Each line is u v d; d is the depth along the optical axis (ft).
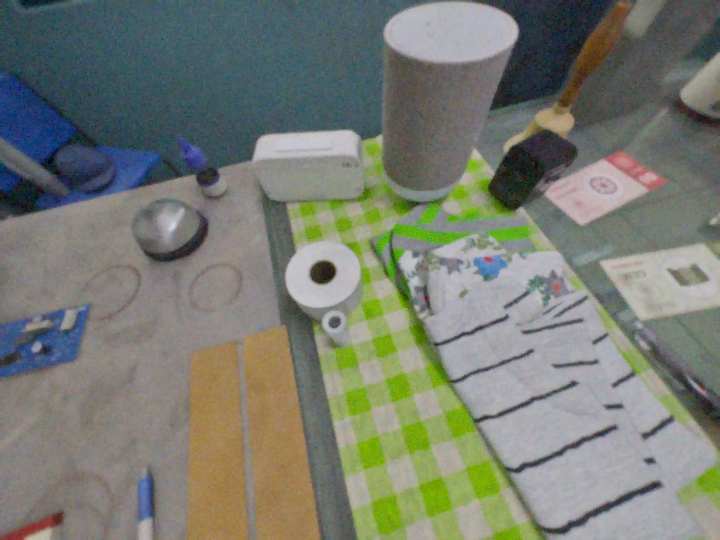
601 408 0.708
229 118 4.635
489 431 0.706
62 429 0.815
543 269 0.872
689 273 0.921
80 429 0.811
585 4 4.735
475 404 0.744
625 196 1.096
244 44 3.857
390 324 0.900
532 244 0.976
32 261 1.135
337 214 1.147
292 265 0.865
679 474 0.641
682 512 0.591
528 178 0.953
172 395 0.840
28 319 0.996
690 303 0.872
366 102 5.085
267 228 1.149
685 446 0.668
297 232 1.114
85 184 3.556
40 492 0.742
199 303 0.989
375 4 3.898
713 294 0.882
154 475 0.743
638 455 0.659
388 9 3.990
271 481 0.716
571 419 0.713
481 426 0.720
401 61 0.680
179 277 1.050
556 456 0.669
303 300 0.803
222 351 0.893
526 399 0.744
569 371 0.768
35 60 3.421
